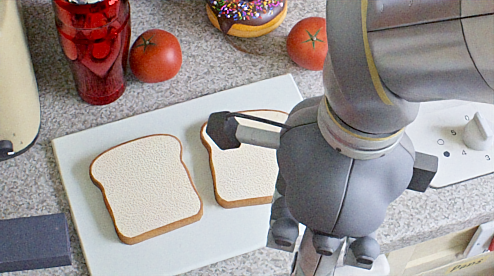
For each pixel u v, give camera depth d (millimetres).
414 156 613
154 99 953
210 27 1031
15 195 839
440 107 1033
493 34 271
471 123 1004
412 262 1074
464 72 319
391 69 415
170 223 848
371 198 585
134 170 872
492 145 1018
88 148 886
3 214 823
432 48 339
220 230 871
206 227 869
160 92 961
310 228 617
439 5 321
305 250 628
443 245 1076
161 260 835
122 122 916
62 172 861
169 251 843
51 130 896
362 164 574
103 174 859
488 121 1012
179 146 902
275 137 601
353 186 573
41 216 808
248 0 1069
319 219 584
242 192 889
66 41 823
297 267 642
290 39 994
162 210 854
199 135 931
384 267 963
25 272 794
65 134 898
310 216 586
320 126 568
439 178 975
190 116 942
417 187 631
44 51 953
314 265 632
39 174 862
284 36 1049
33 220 803
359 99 495
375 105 505
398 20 376
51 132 895
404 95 468
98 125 916
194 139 926
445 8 314
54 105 915
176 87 970
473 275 1243
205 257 850
